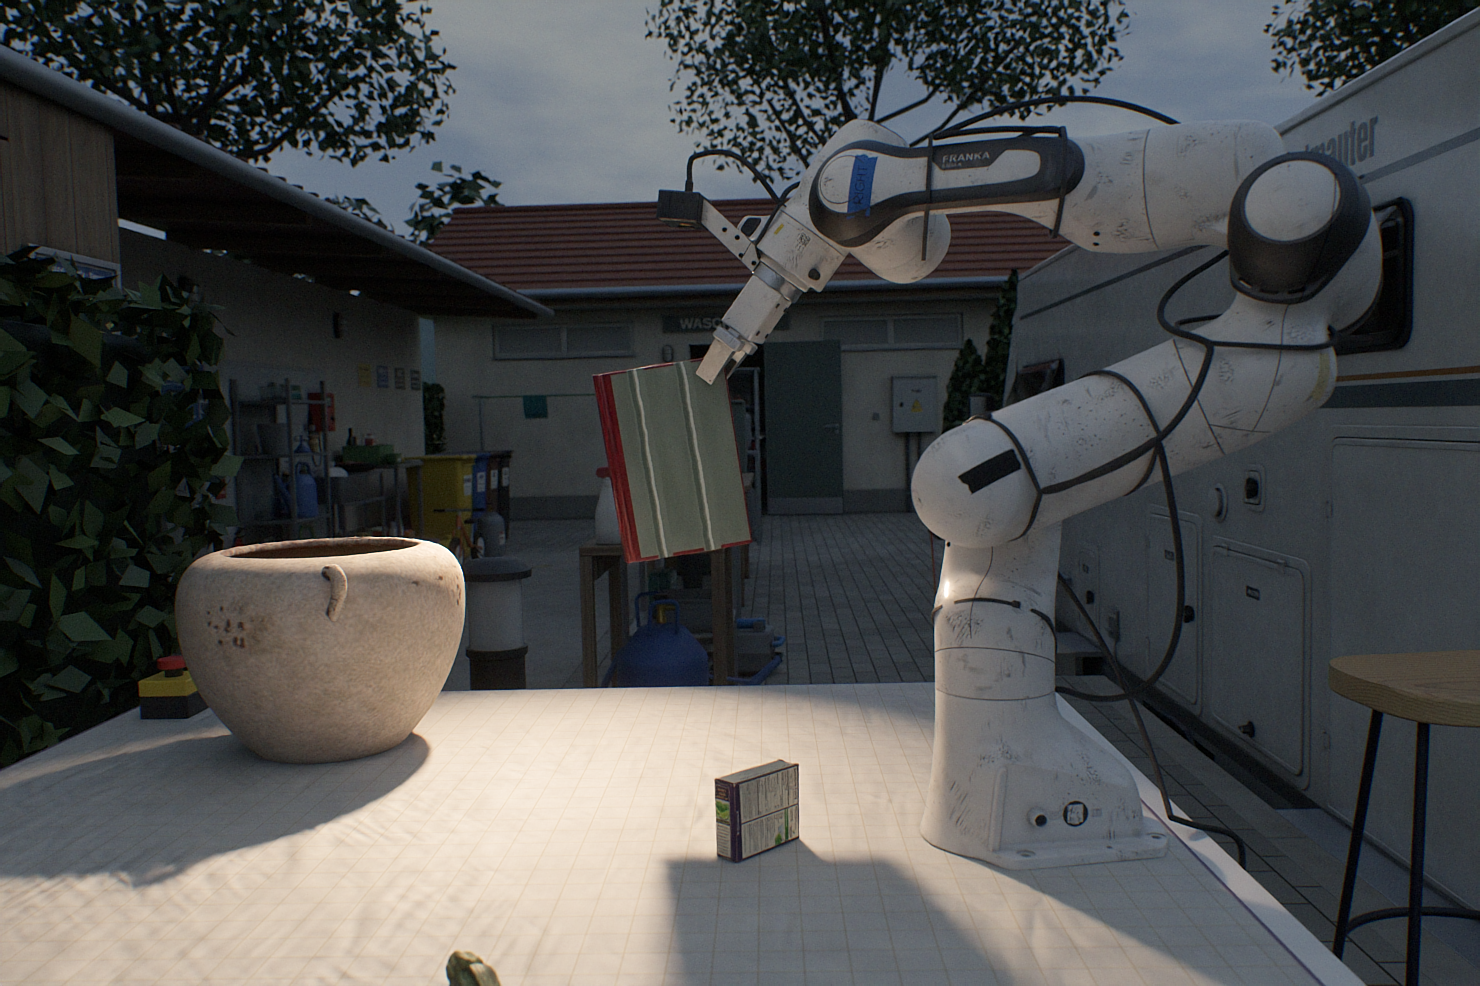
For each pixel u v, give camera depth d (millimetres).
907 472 14051
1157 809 1187
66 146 3861
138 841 1156
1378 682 1735
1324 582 3376
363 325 10329
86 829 1195
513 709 1654
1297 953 868
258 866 1082
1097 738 1448
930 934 907
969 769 1069
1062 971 842
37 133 3709
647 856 1084
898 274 1214
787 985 832
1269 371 951
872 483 14122
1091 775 1062
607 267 14174
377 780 1337
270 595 1312
